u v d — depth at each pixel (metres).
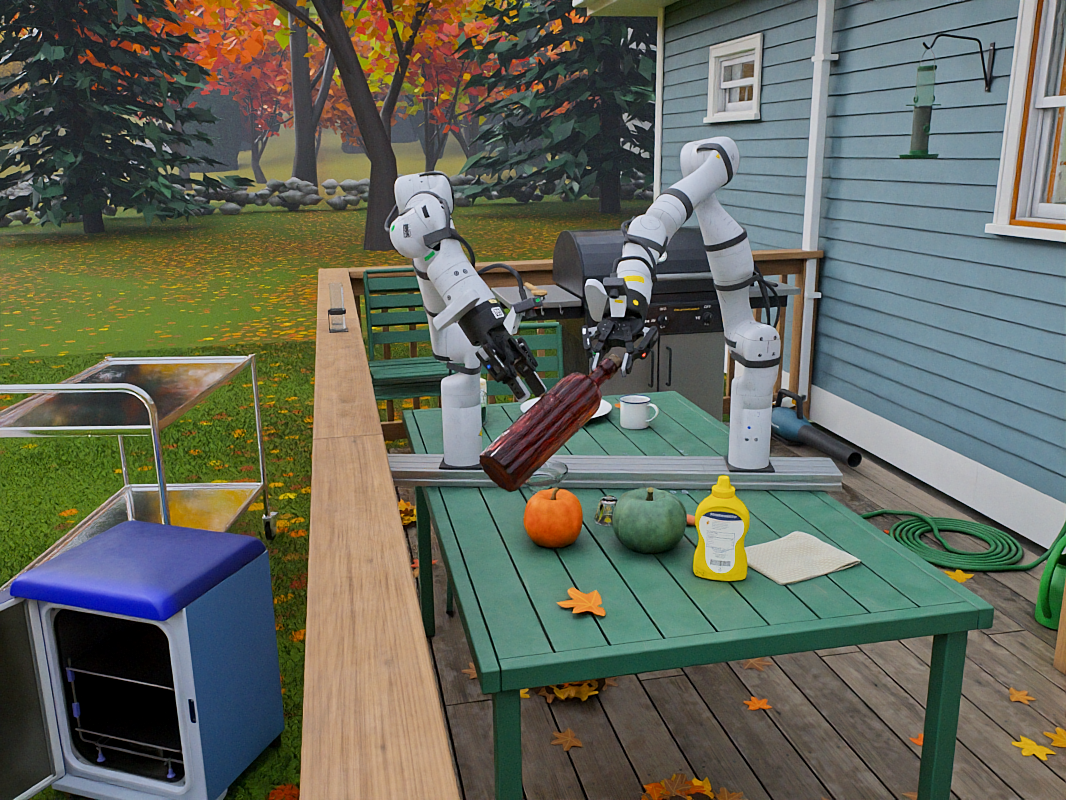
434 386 4.264
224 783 2.206
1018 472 3.655
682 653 1.470
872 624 1.532
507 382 1.459
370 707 0.959
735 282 2.007
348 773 0.858
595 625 1.534
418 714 0.945
